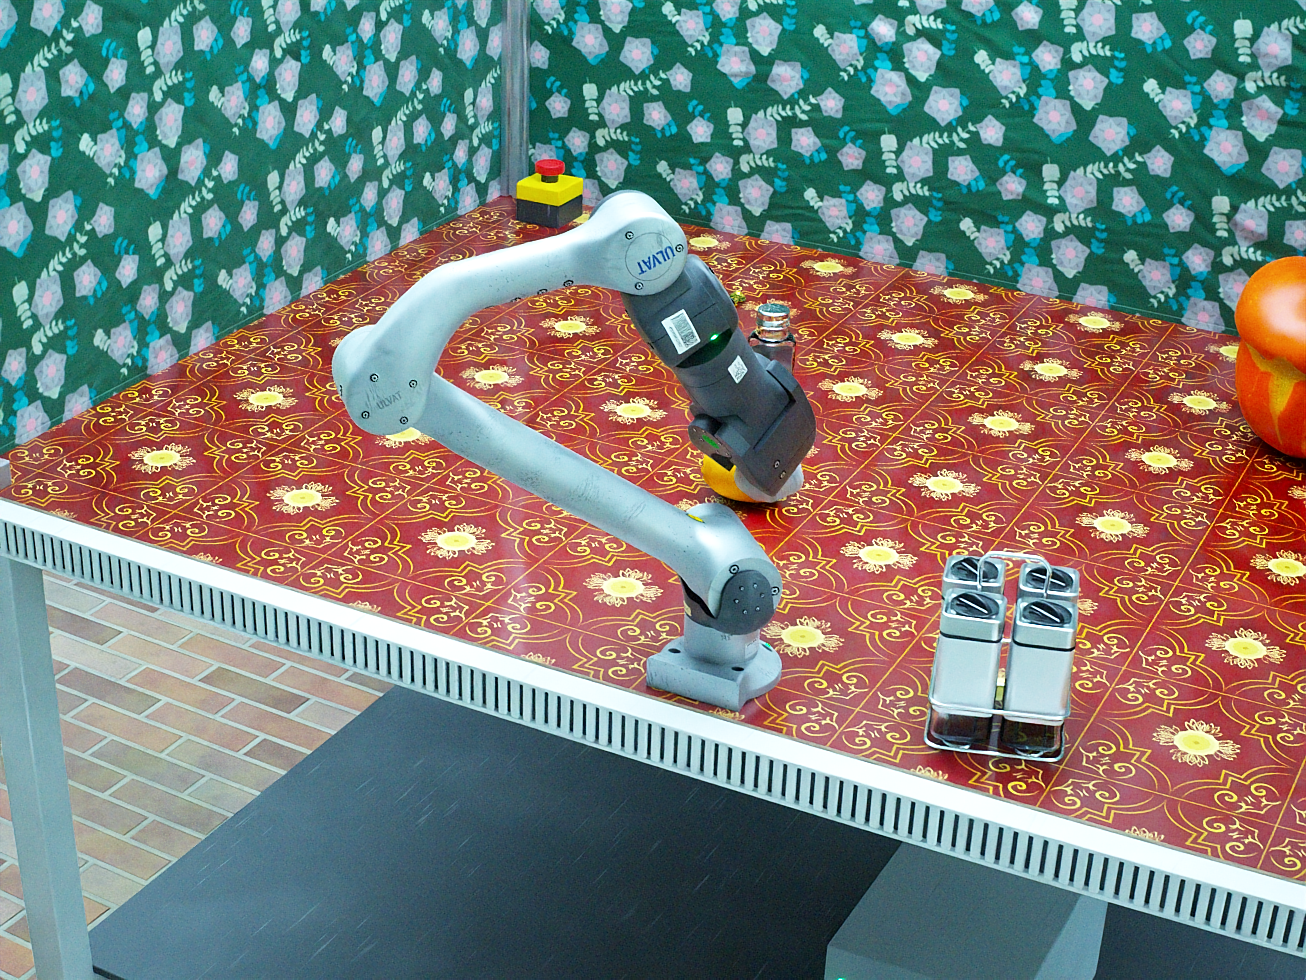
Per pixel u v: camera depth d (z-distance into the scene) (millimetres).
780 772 1736
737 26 2777
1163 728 1781
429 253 2784
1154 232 2621
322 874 2617
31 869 2330
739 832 2736
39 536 2048
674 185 2911
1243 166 2536
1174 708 1811
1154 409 2401
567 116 2947
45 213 2163
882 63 2703
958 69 2659
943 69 2668
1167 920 2585
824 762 1726
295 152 2542
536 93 2956
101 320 2286
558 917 2559
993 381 2458
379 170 2718
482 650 1869
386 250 2777
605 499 1715
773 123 2807
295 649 1937
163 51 2273
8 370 2166
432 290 1597
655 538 1744
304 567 1989
